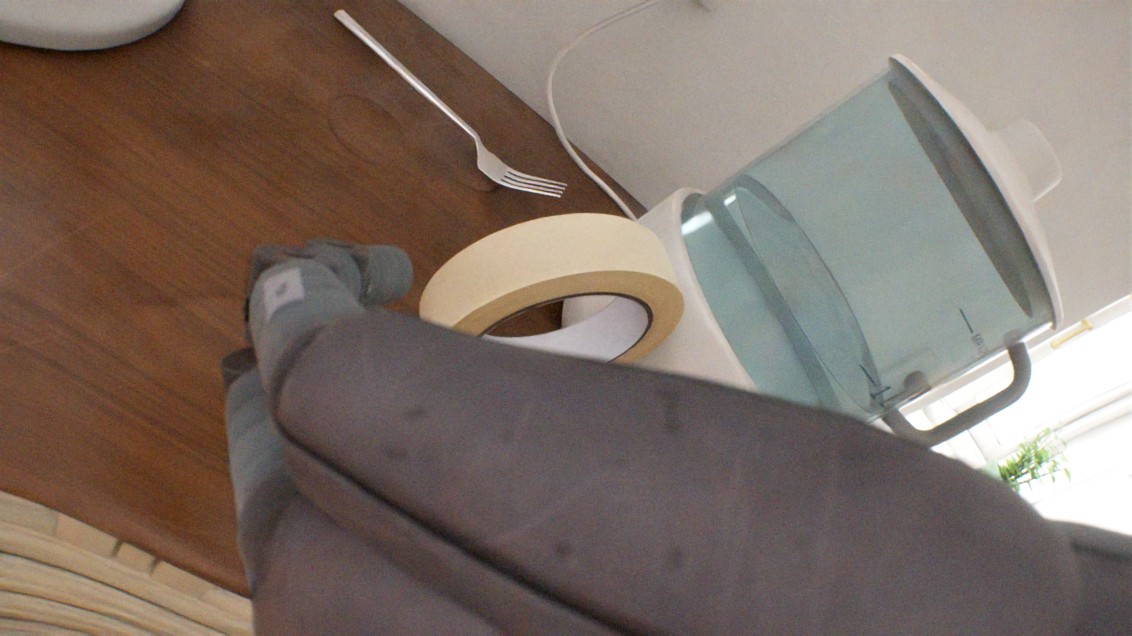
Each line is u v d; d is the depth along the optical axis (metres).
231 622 0.298
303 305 0.060
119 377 0.157
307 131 0.276
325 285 0.067
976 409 0.294
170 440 0.162
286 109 0.271
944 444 1.349
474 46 0.465
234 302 0.204
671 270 0.234
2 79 0.164
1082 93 0.432
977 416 0.293
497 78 0.486
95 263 0.165
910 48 0.432
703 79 0.478
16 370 0.132
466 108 0.402
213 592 0.257
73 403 0.141
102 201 0.175
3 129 0.157
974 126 0.209
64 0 0.177
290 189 0.251
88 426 0.142
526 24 0.450
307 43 0.307
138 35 0.209
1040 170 0.231
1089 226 0.538
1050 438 1.402
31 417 0.131
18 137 0.159
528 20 0.448
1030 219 0.200
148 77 0.211
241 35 0.268
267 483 0.059
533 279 0.199
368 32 0.360
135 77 0.206
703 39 0.451
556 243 0.205
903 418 0.318
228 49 0.257
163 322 0.178
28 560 0.295
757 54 0.457
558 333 0.292
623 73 0.479
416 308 0.275
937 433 0.308
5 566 0.291
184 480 0.160
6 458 0.122
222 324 0.196
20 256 0.145
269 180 0.243
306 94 0.287
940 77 0.447
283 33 0.295
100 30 0.188
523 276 0.200
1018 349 0.272
